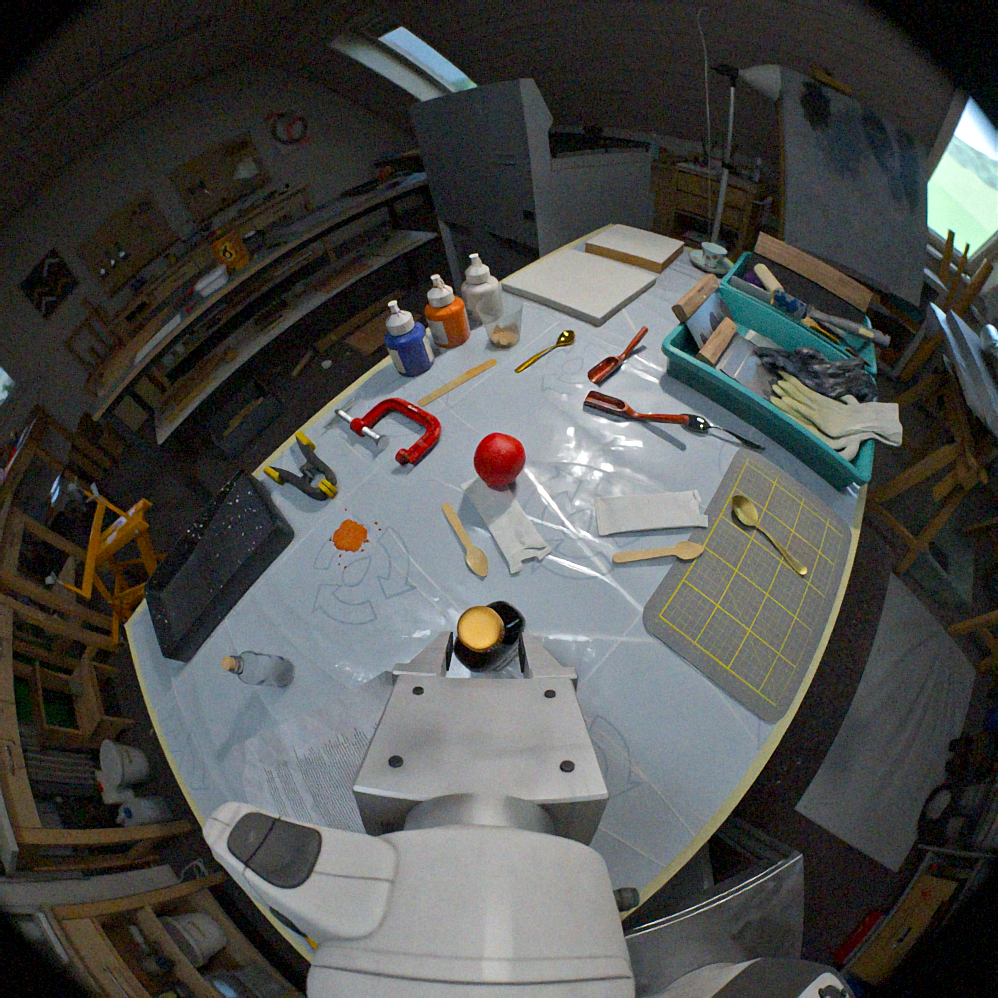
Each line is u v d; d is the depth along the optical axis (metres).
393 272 2.410
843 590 0.283
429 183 1.231
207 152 1.517
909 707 0.501
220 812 0.063
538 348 0.562
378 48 1.281
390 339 0.519
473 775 0.110
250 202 2.193
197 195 1.754
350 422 0.527
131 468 1.949
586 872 0.057
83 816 0.623
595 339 0.554
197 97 1.025
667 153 1.313
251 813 0.067
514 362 0.553
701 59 0.607
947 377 0.470
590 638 0.337
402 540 0.430
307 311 1.490
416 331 0.518
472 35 0.969
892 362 1.141
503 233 1.125
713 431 0.429
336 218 1.155
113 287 1.640
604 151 0.840
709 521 0.368
